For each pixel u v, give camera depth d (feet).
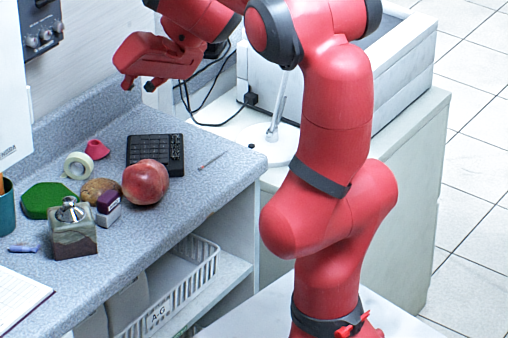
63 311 6.883
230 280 8.629
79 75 8.112
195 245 8.628
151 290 8.469
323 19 5.943
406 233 10.562
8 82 6.370
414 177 10.297
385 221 10.056
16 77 6.411
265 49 5.908
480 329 11.408
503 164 13.690
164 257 8.770
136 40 7.318
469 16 16.566
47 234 7.433
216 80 10.418
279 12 5.843
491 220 12.814
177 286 8.135
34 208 7.523
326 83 5.910
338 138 6.048
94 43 8.139
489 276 12.055
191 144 8.340
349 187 6.313
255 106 9.911
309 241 6.250
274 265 9.519
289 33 5.857
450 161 13.662
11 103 6.443
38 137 7.842
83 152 8.169
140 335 8.094
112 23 8.236
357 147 6.129
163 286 8.512
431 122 10.225
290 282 7.637
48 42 7.408
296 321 6.797
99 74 8.294
